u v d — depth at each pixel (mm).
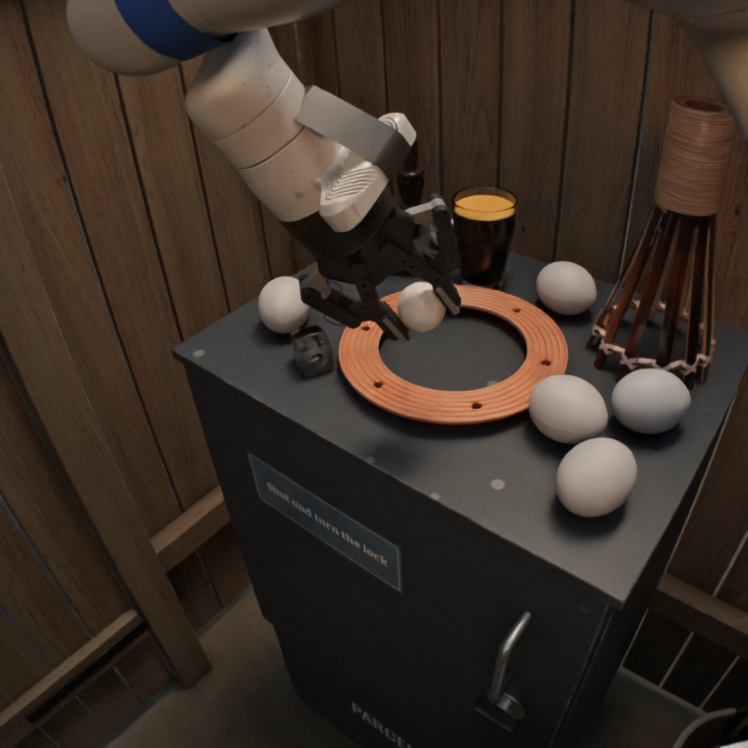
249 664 1475
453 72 899
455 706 797
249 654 1497
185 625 1332
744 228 735
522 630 562
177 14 287
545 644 581
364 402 682
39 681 1083
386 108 1017
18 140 801
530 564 533
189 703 1398
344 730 1291
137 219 999
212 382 762
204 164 1058
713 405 635
